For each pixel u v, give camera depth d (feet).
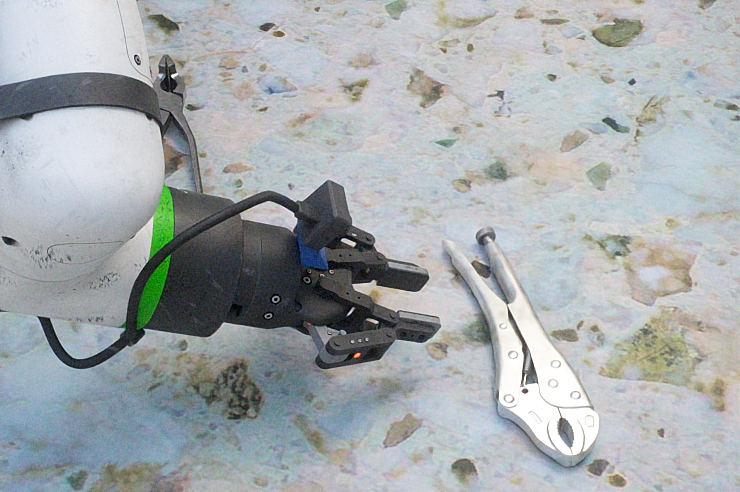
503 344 3.312
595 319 3.447
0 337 3.382
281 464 3.112
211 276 2.848
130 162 2.343
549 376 3.239
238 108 4.047
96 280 2.740
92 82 2.335
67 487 3.059
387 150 3.914
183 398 3.248
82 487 3.059
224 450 3.139
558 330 3.418
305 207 2.887
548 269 3.574
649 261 3.599
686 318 3.452
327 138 3.950
